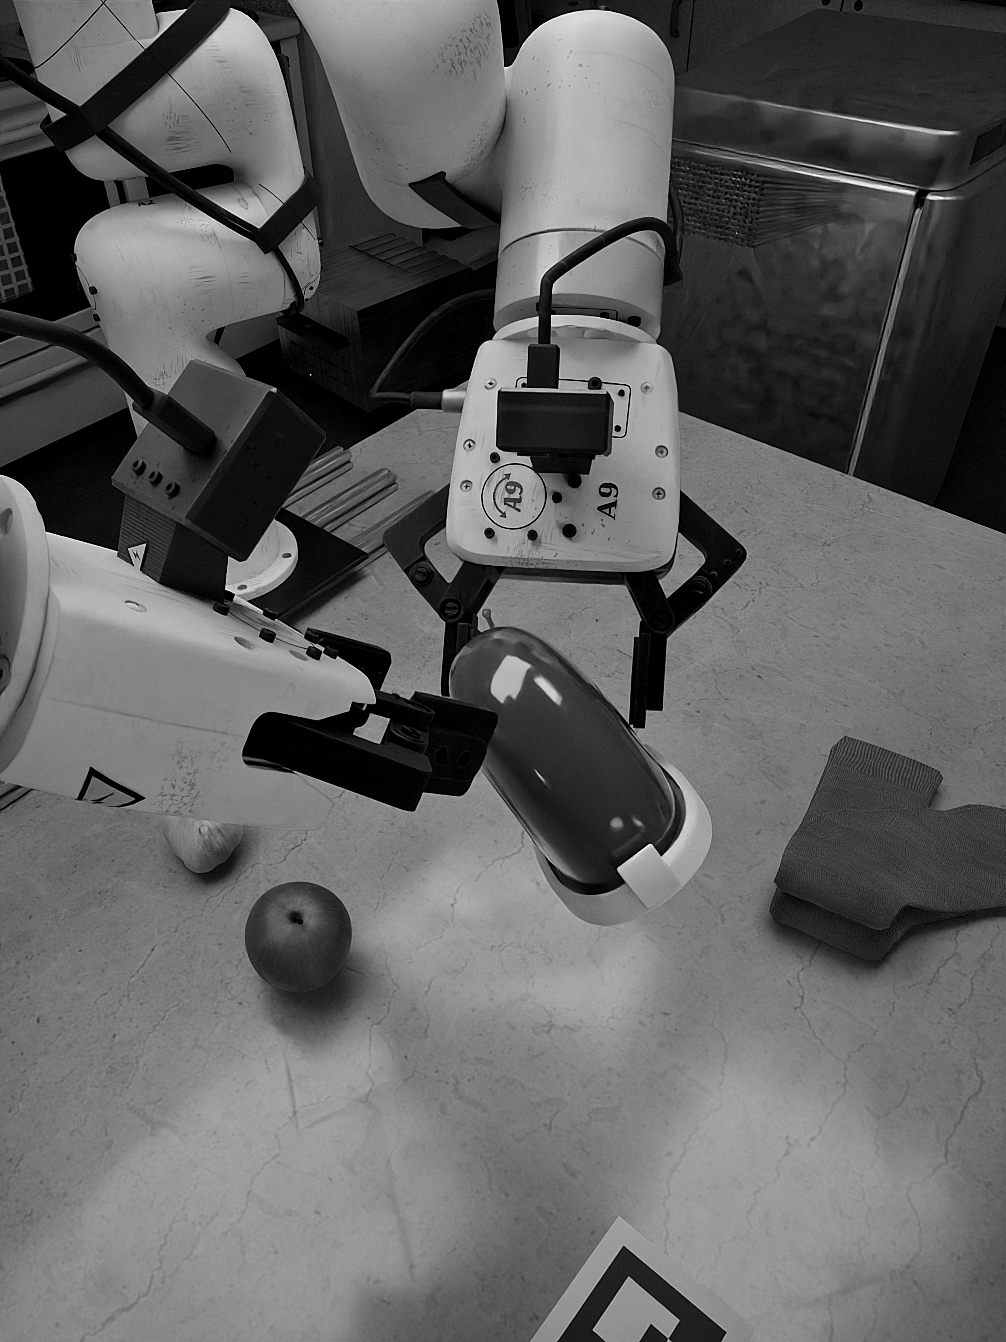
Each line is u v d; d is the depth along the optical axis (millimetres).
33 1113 608
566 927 699
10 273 2315
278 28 2617
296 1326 529
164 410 255
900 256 1798
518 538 448
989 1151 592
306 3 405
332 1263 550
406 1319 531
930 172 1705
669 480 442
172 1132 600
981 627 921
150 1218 566
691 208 1954
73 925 700
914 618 930
